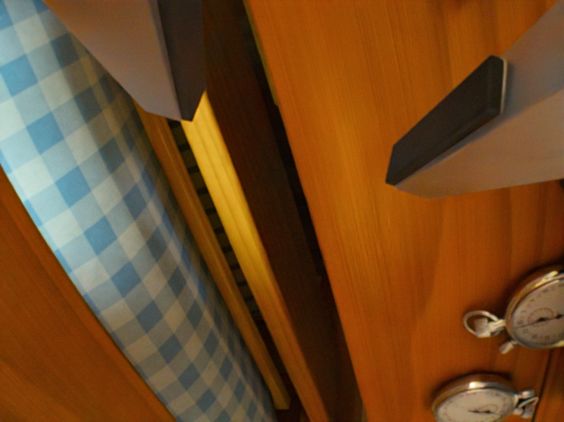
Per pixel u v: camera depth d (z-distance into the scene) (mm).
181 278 330
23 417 111
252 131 350
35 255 129
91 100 251
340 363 569
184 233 363
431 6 132
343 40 144
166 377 320
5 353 111
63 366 133
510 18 128
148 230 297
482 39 134
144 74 56
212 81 285
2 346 110
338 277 207
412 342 226
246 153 331
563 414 252
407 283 202
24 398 114
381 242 191
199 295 353
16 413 109
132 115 310
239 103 329
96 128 254
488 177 56
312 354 438
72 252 251
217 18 306
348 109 158
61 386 130
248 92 353
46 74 219
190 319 337
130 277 283
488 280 193
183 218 373
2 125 205
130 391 164
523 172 51
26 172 221
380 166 170
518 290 183
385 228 186
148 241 296
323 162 173
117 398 156
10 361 112
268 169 378
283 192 413
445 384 244
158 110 69
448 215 177
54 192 234
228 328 413
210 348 360
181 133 491
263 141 374
